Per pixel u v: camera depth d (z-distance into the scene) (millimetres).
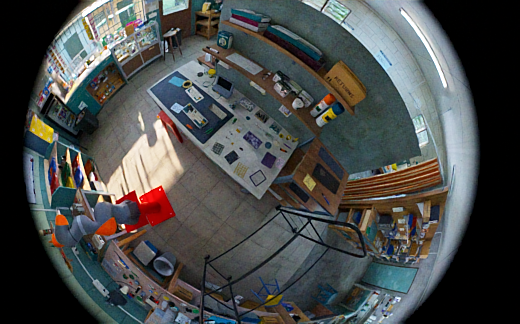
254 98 1109
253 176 962
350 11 844
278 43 462
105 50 644
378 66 297
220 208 1502
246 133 1028
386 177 1203
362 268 1694
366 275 1547
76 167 564
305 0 1747
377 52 1156
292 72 687
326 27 335
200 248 1269
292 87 711
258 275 1307
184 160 1546
